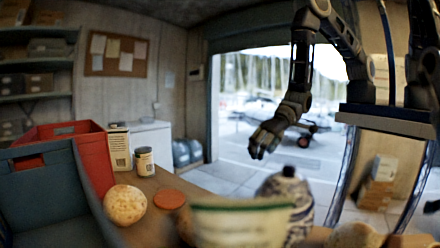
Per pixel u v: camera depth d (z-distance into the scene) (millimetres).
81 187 270
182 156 2382
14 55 529
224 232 145
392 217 928
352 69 517
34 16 616
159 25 2350
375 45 1261
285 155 3283
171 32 2591
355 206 1339
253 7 1895
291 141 4430
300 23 374
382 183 1134
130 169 587
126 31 1884
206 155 2806
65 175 235
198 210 159
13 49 490
